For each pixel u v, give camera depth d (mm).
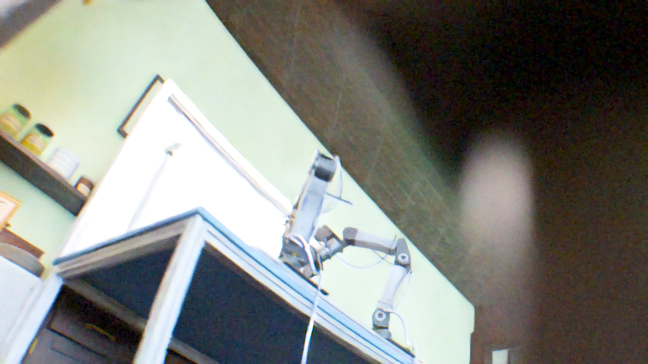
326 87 3549
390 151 4087
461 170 148
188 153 1870
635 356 67
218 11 2968
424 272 5223
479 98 128
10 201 1181
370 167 4227
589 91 109
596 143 98
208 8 2921
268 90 3452
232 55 3113
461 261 5413
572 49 117
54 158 1575
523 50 117
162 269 1112
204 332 1430
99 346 1307
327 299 1295
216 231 967
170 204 1714
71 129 1784
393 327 4321
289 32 3163
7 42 486
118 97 2100
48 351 1131
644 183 87
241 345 1495
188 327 1408
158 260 1077
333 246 1805
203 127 1940
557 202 91
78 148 1809
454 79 123
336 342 1427
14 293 1068
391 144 4026
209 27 2912
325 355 1520
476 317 6169
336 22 3138
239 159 2122
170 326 773
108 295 1267
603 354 69
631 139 95
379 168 4240
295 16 3073
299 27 3141
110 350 1345
